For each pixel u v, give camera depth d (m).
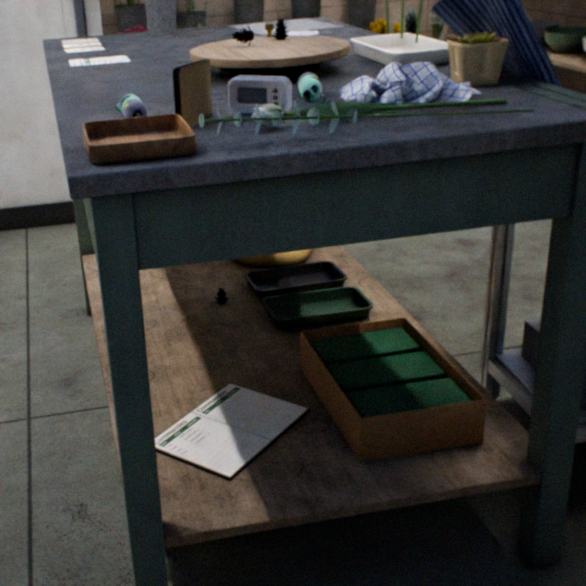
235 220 1.324
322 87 1.703
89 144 1.248
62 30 3.546
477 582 1.694
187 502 1.614
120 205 1.268
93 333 2.805
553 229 1.491
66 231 3.754
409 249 3.338
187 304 2.441
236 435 1.797
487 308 2.194
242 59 1.749
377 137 1.313
